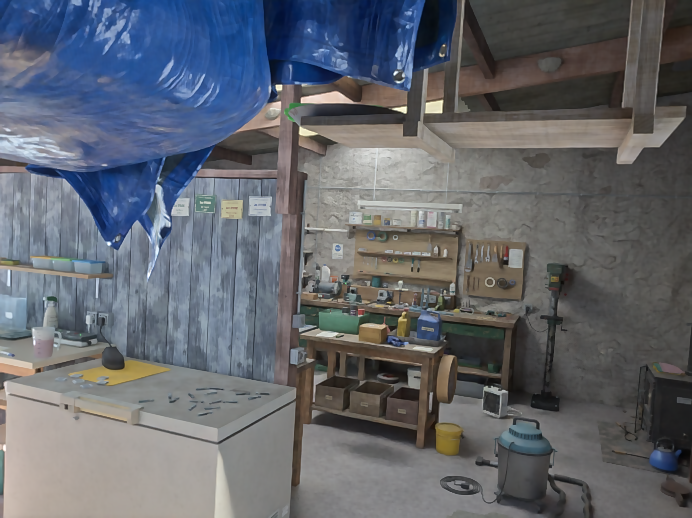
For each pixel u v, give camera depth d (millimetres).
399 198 6835
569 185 6084
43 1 455
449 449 4351
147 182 1062
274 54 918
